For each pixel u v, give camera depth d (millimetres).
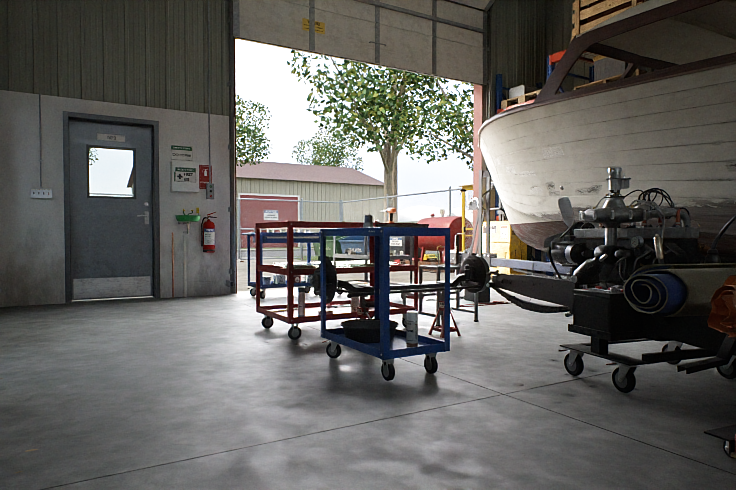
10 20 5728
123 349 3582
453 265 4666
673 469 1740
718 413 2290
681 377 2873
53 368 3068
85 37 6108
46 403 2426
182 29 6646
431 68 8502
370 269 4160
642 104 3762
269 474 1704
